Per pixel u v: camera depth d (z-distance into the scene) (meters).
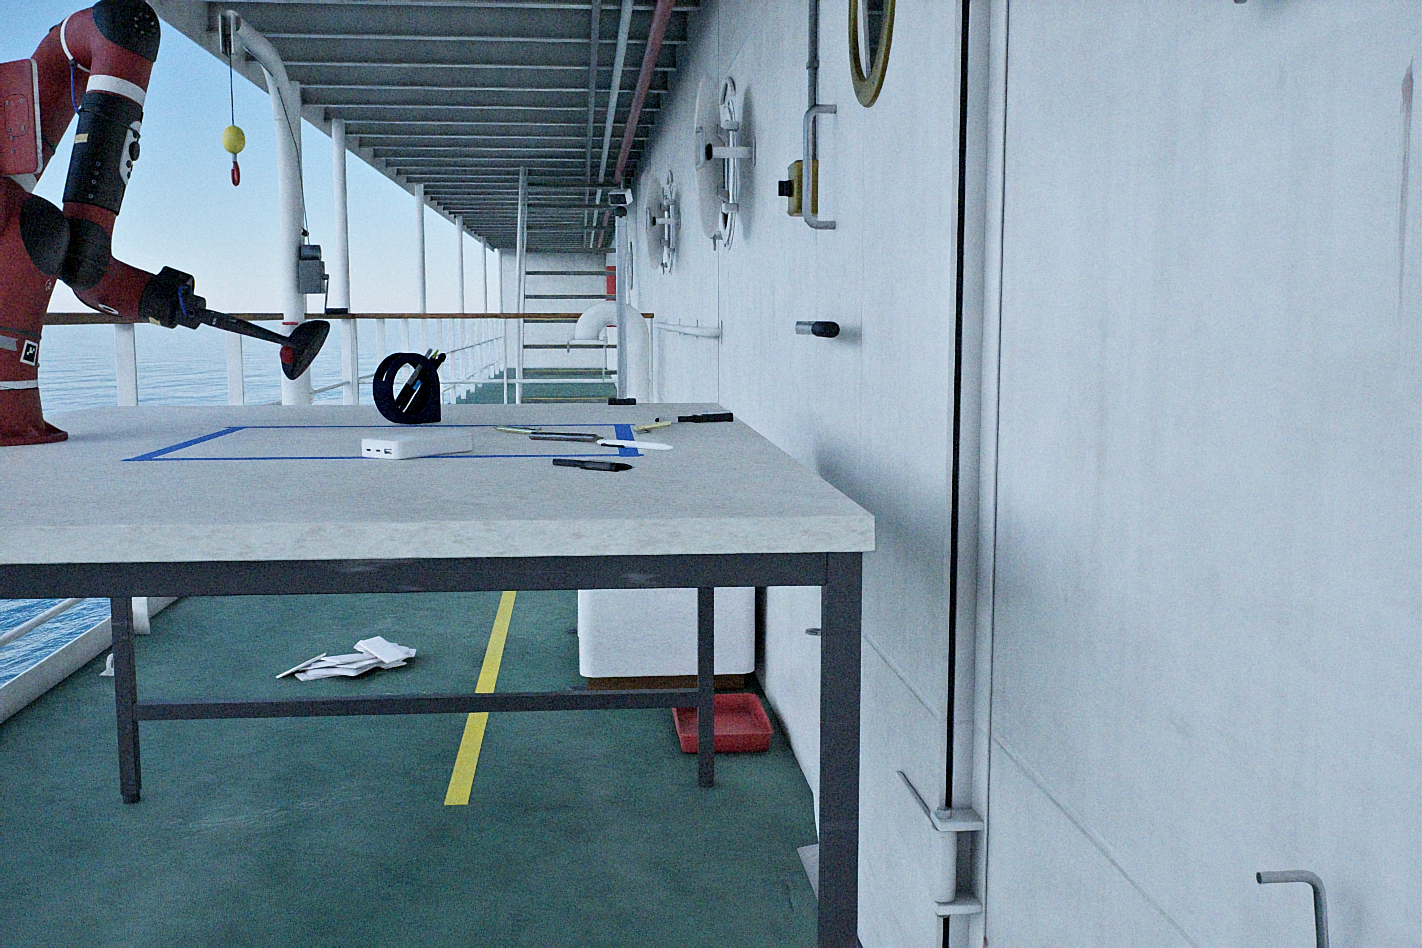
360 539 1.281
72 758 3.261
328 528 1.278
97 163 2.195
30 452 1.928
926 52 1.776
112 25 2.225
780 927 2.361
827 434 2.524
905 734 1.936
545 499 1.437
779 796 3.002
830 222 2.420
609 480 1.600
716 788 3.053
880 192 2.057
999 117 1.612
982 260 1.681
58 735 3.439
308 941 2.310
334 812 2.907
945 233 1.694
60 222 2.107
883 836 2.088
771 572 1.328
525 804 2.954
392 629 4.592
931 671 1.787
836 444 2.436
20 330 2.046
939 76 1.713
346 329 8.555
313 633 4.536
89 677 3.988
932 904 1.740
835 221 2.421
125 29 2.227
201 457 1.859
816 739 2.683
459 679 3.964
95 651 4.229
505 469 1.714
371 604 4.988
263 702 2.958
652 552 1.306
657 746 3.349
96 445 2.030
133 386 4.421
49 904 2.455
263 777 3.127
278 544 1.276
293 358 2.346
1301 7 0.947
